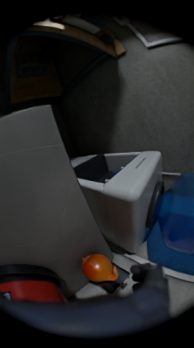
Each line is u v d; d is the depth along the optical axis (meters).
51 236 0.136
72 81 0.537
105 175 0.533
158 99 0.328
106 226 0.302
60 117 0.951
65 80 0.642
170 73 0.185
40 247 0.121
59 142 0.135
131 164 0.280
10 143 0.087
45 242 0.128
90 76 0.484
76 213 0.169
